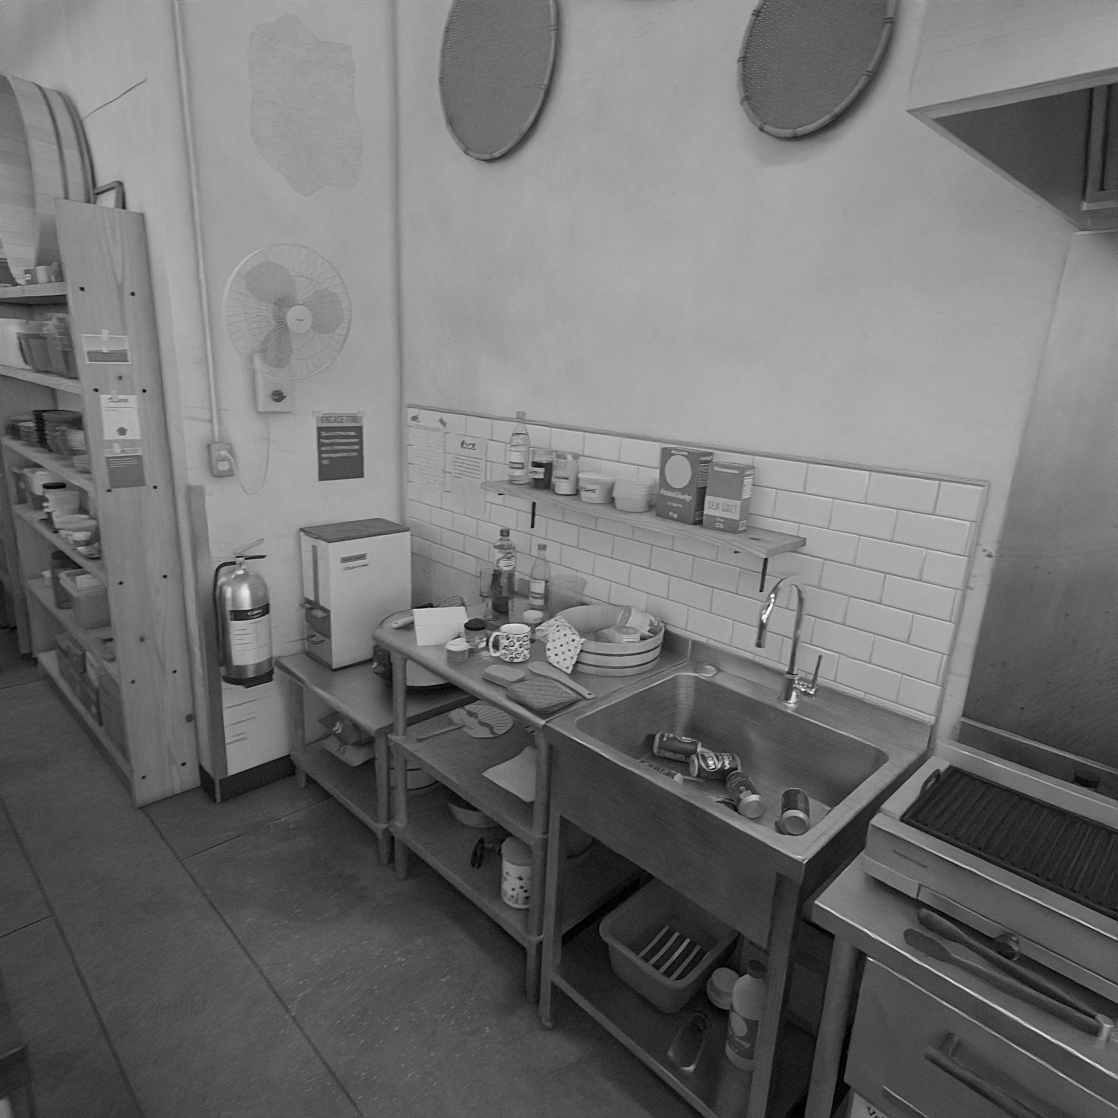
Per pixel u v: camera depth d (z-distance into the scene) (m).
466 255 2.576
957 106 0.759
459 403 2.739
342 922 2.286
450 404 2.779
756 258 1.816
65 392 3.444
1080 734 1.491
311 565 2.716
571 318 2.276
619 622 2.110
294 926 2.263
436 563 3.019
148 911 2.301
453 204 2.580
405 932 2.257
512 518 2.623
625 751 1.913
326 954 2.165
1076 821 1.260
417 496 3.028
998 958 1.074
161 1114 1.716
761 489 1.901
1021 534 1.504
